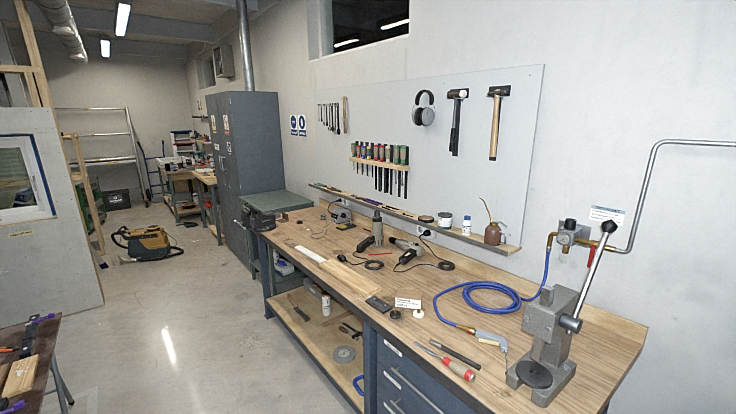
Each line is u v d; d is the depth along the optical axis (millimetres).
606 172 1218
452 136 1657
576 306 921
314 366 2304
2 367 1471
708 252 1038
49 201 2723
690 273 1081
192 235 4802
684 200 1061
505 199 1529
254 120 3284
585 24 1188
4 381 1420
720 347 1055
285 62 3119
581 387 1018
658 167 1098
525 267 1542
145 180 6767
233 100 3123
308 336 2316
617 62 1134
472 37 1548
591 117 1224
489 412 949
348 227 2414
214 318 2855
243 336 2621
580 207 1309
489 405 959
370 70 2168
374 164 2183
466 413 1108
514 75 1394
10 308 2663
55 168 2646
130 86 6286
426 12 1731
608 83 1165
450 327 1306
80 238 2840
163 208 6188
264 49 3448
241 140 3249
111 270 3753
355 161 2352
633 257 1198
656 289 1161
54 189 2669
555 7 1254
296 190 3441
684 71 1009
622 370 1082
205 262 3928
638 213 1123
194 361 2362
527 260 1528
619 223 1213
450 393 1153
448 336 1254
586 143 1252
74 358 2404
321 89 2640
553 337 934
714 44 950
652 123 1090
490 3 1451
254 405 2002
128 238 3913
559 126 1317
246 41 3262
